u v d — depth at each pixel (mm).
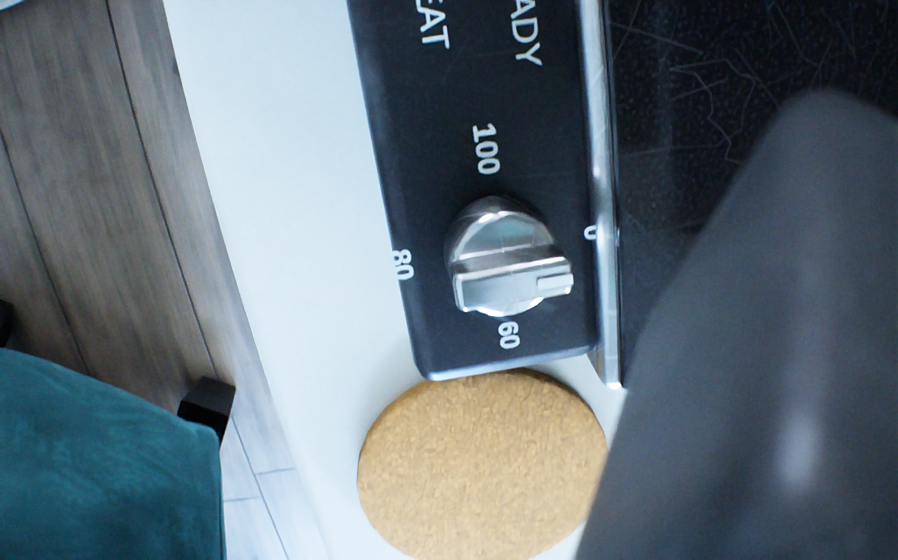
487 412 207
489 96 138
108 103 870
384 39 131
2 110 851
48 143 883
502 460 216
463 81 136
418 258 153
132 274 987
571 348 168
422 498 220
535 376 204
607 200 147
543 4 130
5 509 595
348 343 199
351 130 172
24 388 810
